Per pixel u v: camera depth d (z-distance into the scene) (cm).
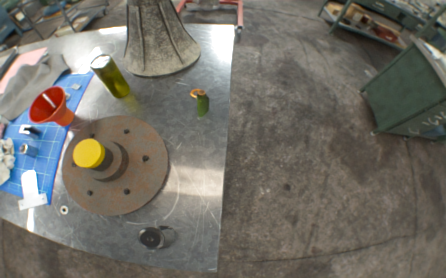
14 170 33.7
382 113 130.0
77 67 48.1
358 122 147.4
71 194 32.0
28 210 30.7
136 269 94.2
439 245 98.5
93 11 180.6
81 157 27.4
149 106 43.3
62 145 37.8
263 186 121.8
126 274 91.8
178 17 38.7
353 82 167.7
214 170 38.3
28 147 33.2
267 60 167.9
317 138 138.0
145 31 35.6
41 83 44.9
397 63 105.4
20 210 30.2
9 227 89.7
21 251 83.6
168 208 34.8
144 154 36.2
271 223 112.3
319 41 192.3
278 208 116.4
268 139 135.1
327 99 154.3
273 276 97.3
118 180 33.7
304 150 133.4
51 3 113.8
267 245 106.3
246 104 145.6
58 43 54.0
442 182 128.3
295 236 109.0
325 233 109.9
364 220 113.5
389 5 125.5
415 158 137.6
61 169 33.9
